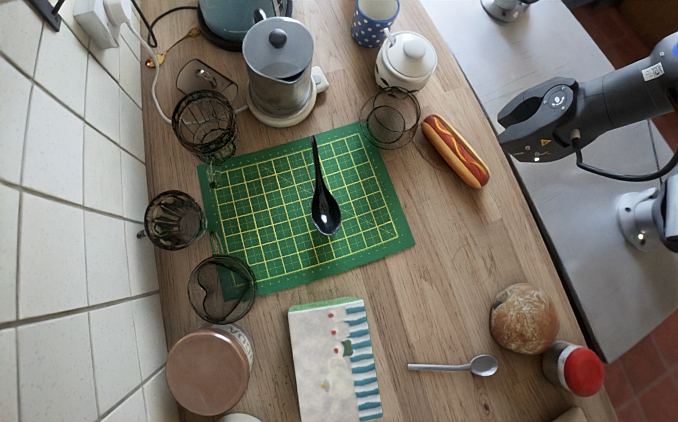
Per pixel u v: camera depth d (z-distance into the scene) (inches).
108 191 15.08
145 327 13.62
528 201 18.54
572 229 16.50
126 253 14.85
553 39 24.93
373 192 19.27
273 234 18.43
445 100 22.25
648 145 18.36
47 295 8.38
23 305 7.26
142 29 28.21
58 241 10.01
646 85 9.65
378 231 17.89
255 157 21.28
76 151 13.29
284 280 16.85
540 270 14.98
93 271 11.43
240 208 19.48
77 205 12.26
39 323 7.57
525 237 16.27
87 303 10.17
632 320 12.52
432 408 11.93
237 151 21.71
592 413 10.02
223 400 10.90
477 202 18.04
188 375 11.59
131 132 20.51
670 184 13.70
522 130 14.21
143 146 22.00
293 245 17.97
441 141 19.50
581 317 13.86
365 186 19.54
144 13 29.22
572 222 16.74
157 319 15.19
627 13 62.63
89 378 8.41
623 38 60.80
